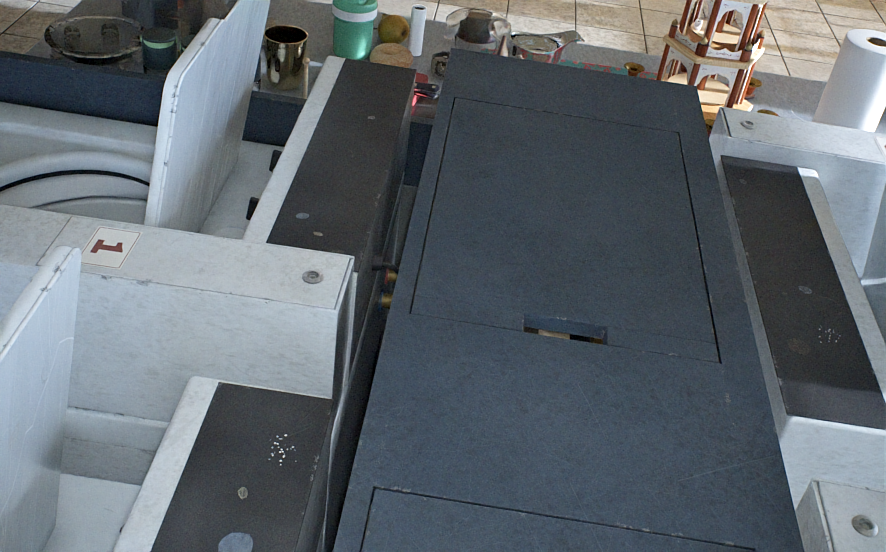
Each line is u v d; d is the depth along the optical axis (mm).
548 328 1074
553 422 938
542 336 1037
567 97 1487
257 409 931
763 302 1162
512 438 915
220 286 1029
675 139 1422
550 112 1444
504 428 924
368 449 883
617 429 941
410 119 1593
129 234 1084
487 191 1250
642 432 941
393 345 997
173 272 1040
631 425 947
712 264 1180
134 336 1067
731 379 1018
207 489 849
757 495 895
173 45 1709
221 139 1383
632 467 904
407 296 1063
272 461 883
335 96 1441
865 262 1533
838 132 1490
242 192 1535
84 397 1133
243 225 1467
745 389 1008
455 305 1061
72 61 1828
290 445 900
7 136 1611
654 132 1431
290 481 867
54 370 821
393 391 945
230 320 1039
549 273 1127
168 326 1053
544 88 1502
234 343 1058
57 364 825
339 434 1217
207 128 1250
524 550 816
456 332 1025
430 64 1997
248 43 1361
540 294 1094
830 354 1099
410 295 1065
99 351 1086
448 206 1212
